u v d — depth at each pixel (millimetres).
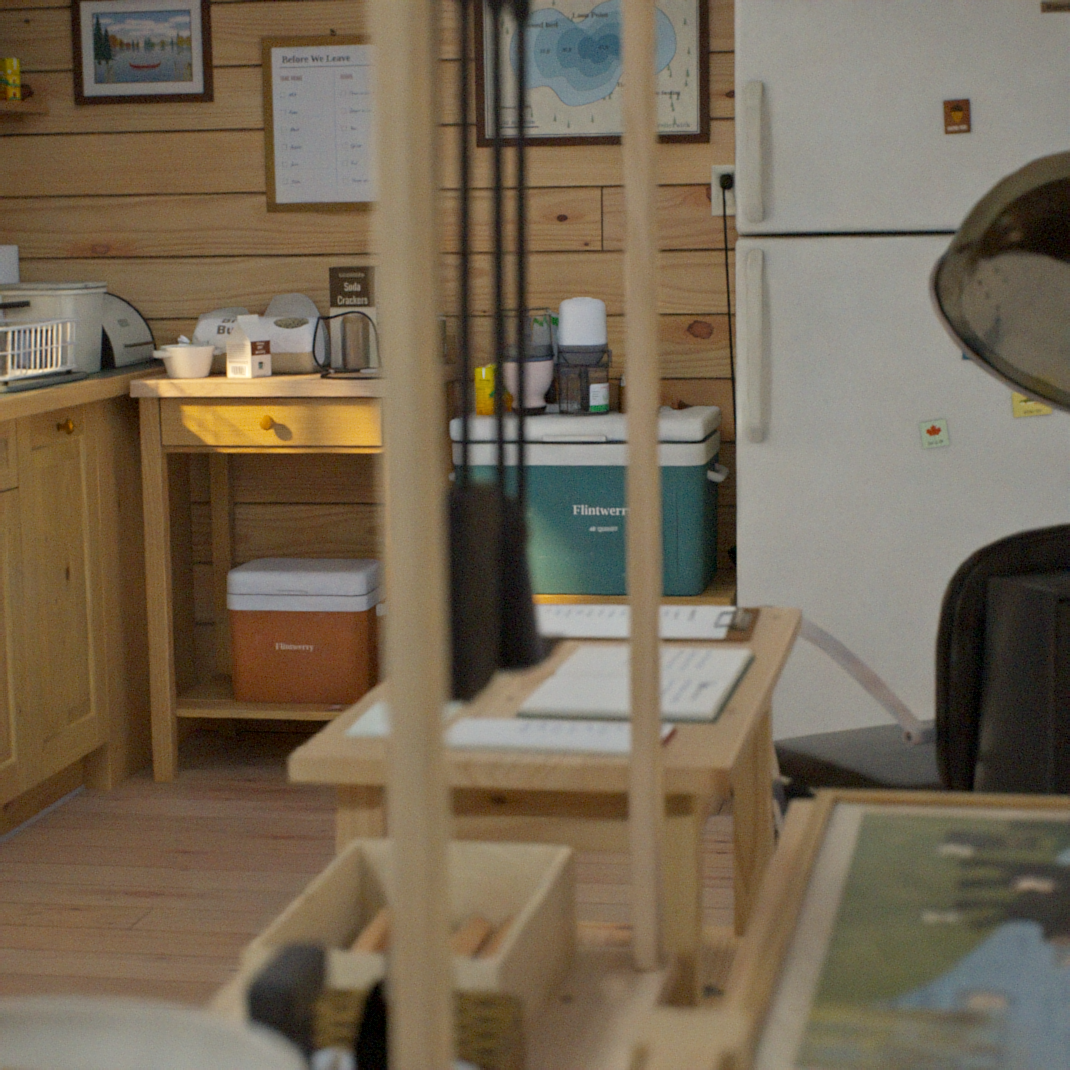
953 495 4861
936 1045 1540
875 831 2067
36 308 5301
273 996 1306
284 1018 1308
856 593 4924
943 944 1749
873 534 4902
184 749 5788
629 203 1996
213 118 5776
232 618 5514
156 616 5401
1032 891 1880
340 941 2078
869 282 4834
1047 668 2937
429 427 1212
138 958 4167
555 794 2250
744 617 2932
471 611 1571
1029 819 2098
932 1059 1515
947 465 4855
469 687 1572
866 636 4933
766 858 3001
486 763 2216
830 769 3421
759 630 2874
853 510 4903
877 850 2006
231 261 5816
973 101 4749
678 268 5620
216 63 5756
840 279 4844
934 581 4892
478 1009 1754
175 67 5768
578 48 5585
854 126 4798
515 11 1734
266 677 5517
